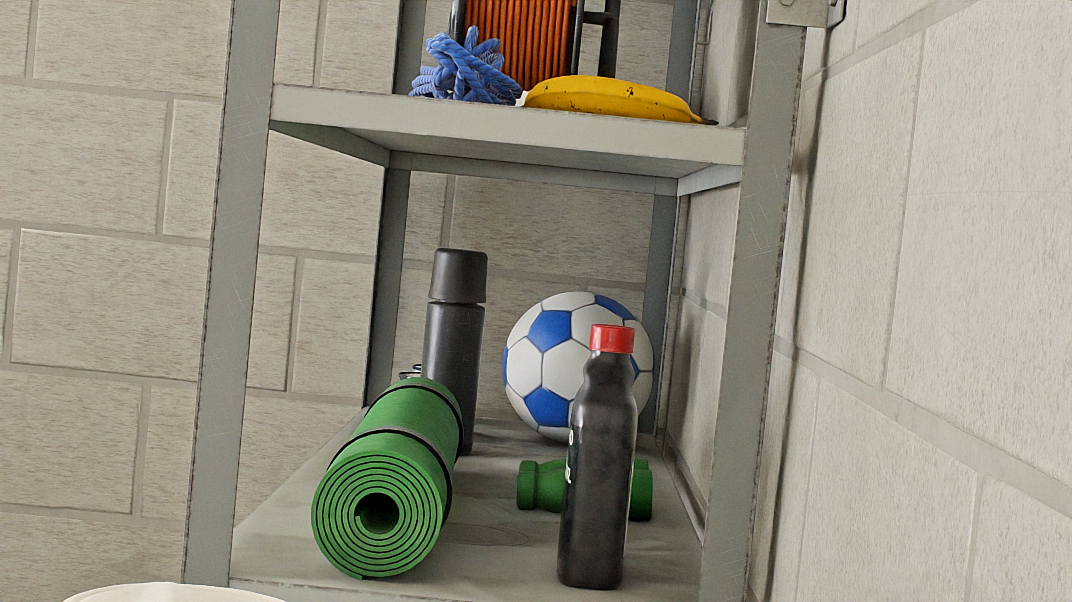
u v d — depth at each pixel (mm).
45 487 2549
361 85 2510
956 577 744
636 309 2521
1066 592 588
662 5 2498
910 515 847
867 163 1058
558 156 2107
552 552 1519
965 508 741
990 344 724
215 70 2511
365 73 2509
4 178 2525
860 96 1109
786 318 1351
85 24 2510
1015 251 700
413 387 1805
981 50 794
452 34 1776
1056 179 652
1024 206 693
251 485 2545
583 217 2516
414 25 2463
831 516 1069
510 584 1369
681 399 2313
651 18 2499
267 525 1514
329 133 1830
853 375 1040
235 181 1276
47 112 2519
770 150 1269
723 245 1936
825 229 1199
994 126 755
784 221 1272
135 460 2546
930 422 827
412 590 1312
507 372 2244
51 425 2544
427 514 1327
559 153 2015
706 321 2057
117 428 2543
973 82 804
